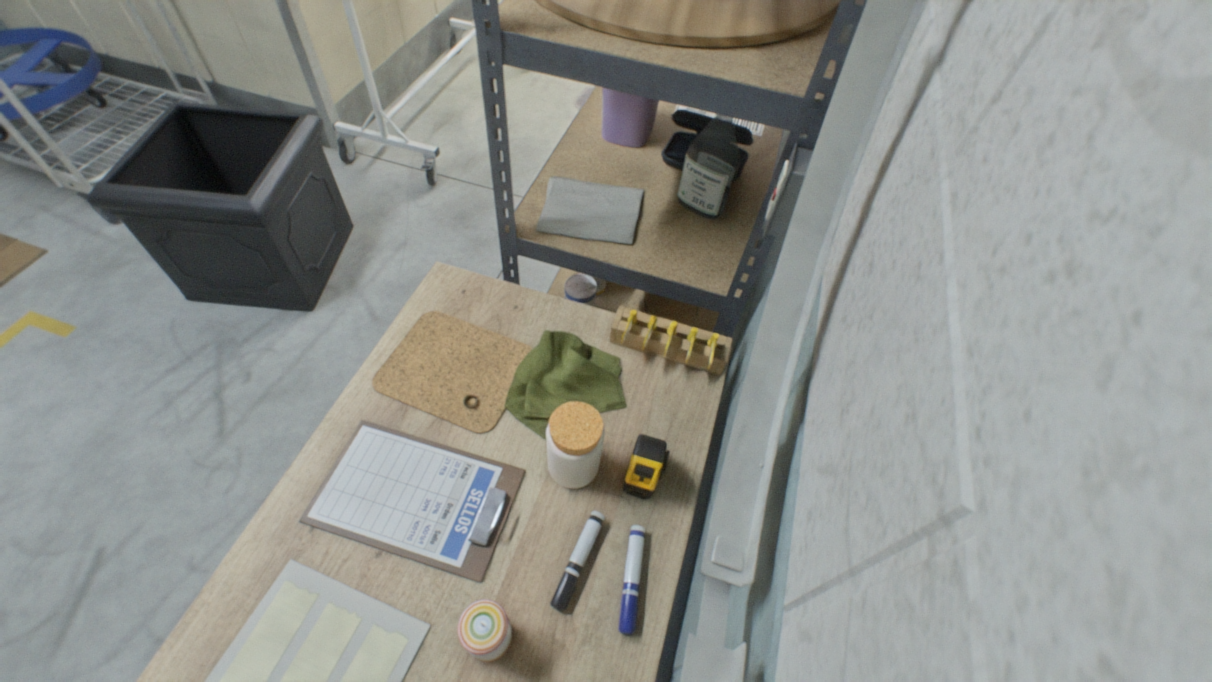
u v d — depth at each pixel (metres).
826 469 0.348
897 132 0.421
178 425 1.700
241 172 2.046
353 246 2.182
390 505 0.742
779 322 0.456
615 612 0.684
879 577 0.244
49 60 2.499
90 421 1.692
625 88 0.706
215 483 1.601
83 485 1.577
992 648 0.164
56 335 1.866
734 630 0.447
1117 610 0.125
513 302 0.966
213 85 2.458
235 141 1.936
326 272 2.049
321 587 0.680
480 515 0.730
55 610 1.391
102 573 1.446
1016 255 0.209
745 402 0.448
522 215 1.025
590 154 1.145
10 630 1.361
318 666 0.631
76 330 1.882
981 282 0.229
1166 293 0.138
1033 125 0.226
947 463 0.213
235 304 1.969
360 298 2.030
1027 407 0.177
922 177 0.337
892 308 0.320
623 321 0.901
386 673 0.631
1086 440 0.149
